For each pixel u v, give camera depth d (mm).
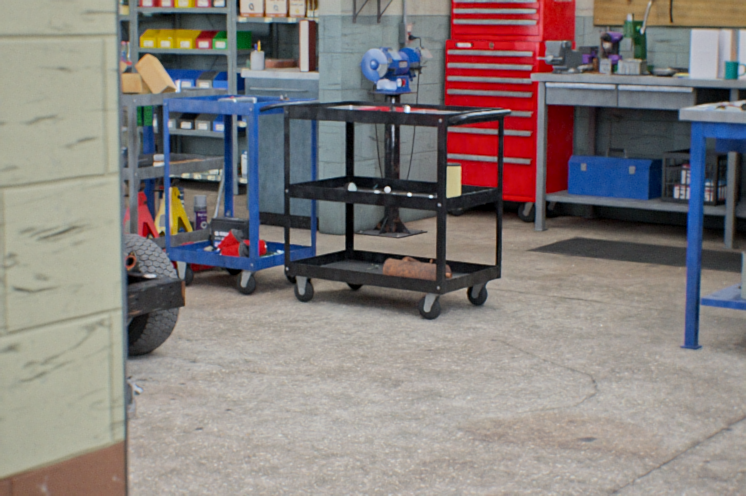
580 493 4043
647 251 8064
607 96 8485
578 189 8881
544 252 8038
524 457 4365
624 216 9304
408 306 6568
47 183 2154
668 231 8836
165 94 7273
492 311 6470
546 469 4252
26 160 2117
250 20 10189
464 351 5711
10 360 2127
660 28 9021
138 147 10903
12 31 2076
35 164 2132
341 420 4746
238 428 4649
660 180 8784
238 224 7093
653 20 9021
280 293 6851
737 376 5345
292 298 6735
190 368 5418
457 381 5251
